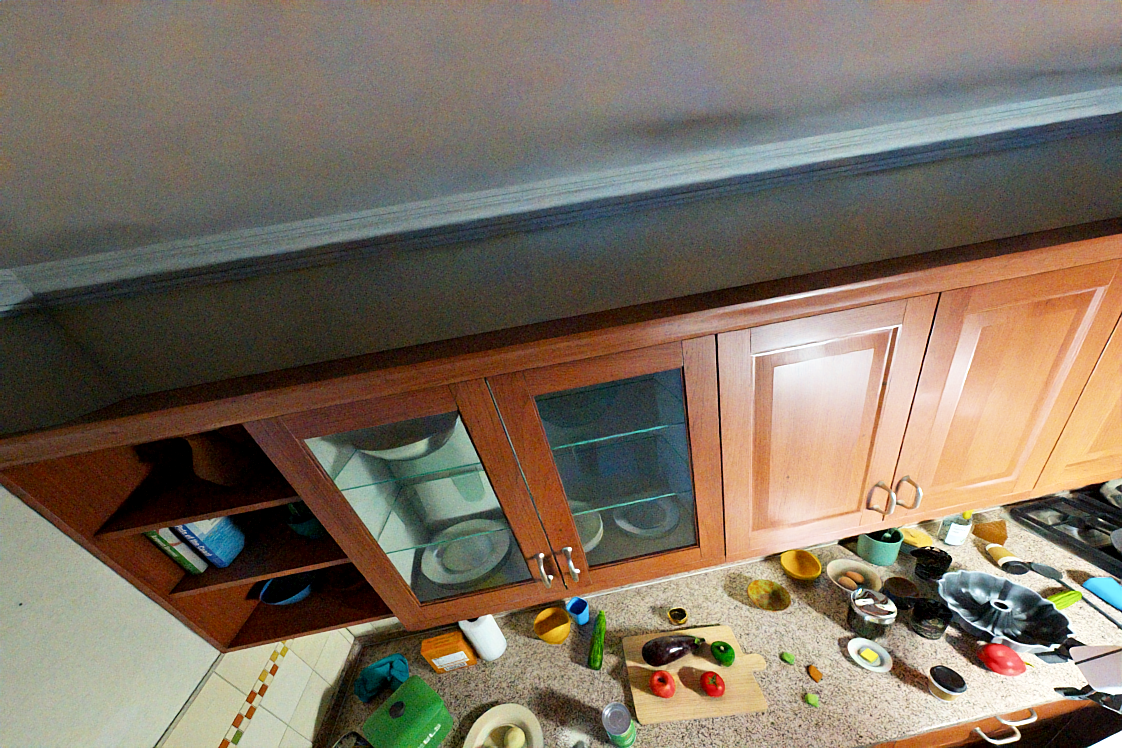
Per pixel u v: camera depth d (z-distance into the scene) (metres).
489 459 0.720
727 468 0.813
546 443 0.725
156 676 0.784
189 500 0.804
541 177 0.683
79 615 0.699
